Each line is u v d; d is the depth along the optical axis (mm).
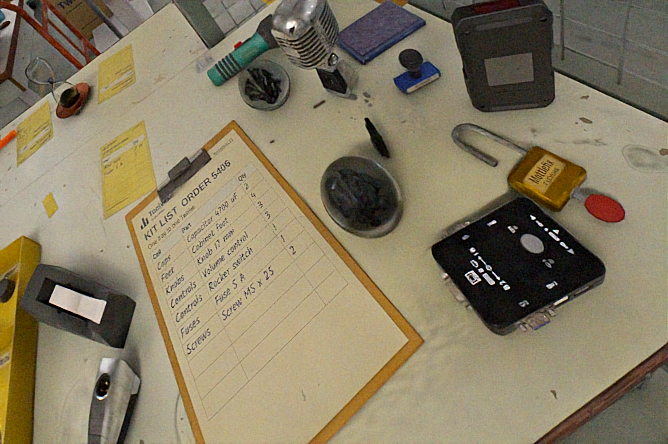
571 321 287
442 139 421
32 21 1372
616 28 1174
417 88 476
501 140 383
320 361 342
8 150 890
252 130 564
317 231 418
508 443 264
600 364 267
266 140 539
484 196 367
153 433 371
